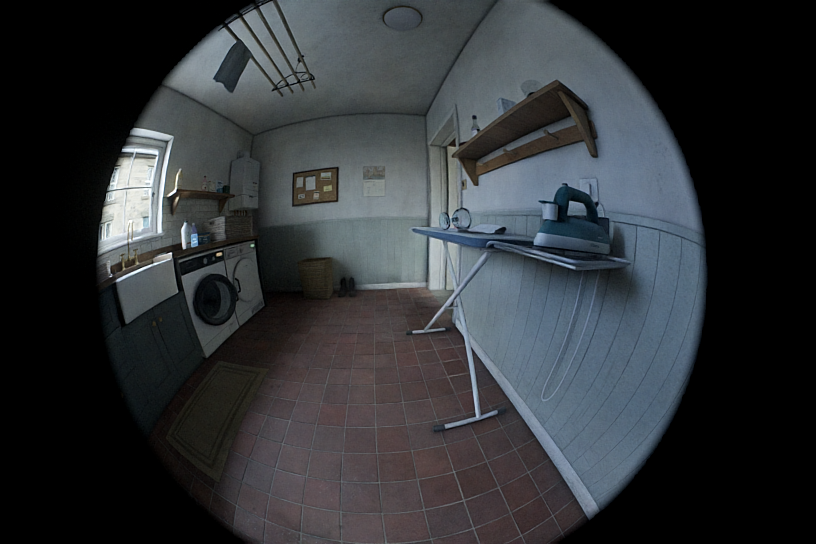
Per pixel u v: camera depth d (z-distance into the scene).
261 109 1.371
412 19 0.463
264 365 1.082
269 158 2.105
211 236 1.287
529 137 0.628
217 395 0.654
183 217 0.974
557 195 0.280
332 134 2.173
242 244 1.615
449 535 0.184
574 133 0.361
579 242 0.270
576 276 0.513
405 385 1.054
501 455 0.522
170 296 0.586
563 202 0.270
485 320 1.229
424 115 2.240
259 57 0.511
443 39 0.717
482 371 1.122
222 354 1.052
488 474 0.442
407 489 0.428
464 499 0.349
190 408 0.428
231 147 1.508
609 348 0.328
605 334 0.357
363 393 0.981
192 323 0.808
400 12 0.388
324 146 2.207
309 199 2.368
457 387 1.011
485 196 1.149
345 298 2.448
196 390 0.587
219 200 1.541
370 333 1.648
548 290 0.669
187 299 0.801
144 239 0.446
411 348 1.434
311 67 0.964
